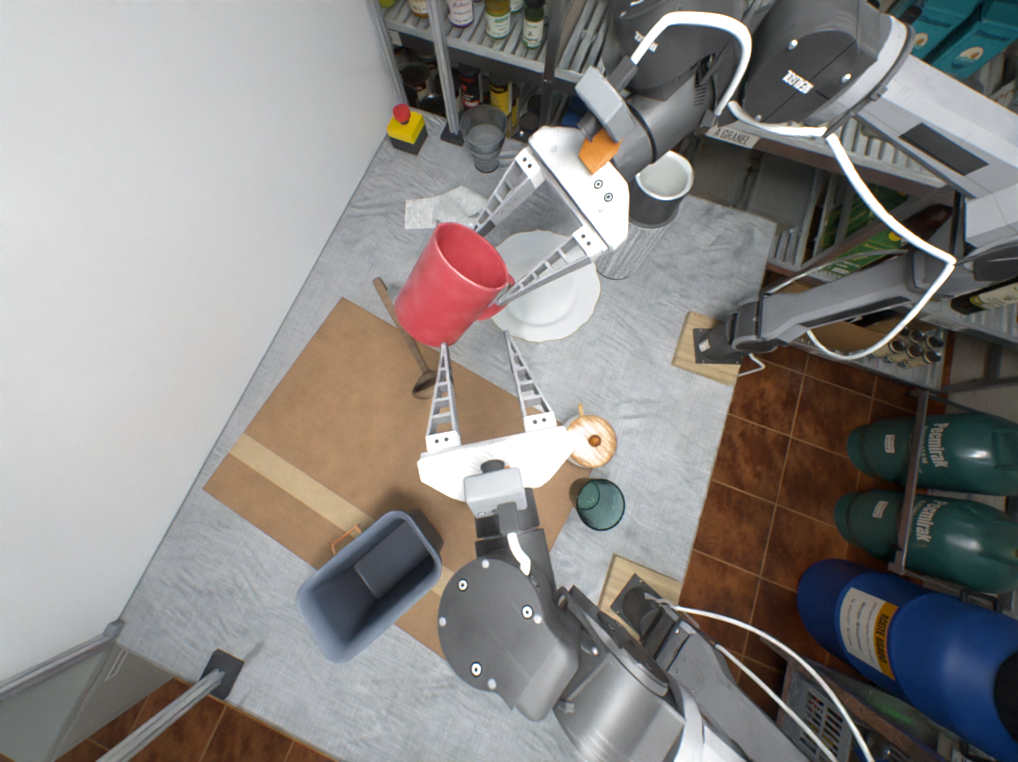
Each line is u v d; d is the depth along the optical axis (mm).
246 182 547
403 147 798
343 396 688
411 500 644
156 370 522
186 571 629
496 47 842
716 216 762
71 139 357
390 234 767
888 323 1345
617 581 597
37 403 407
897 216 847
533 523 243
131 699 928
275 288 678
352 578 594
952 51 709
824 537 1461
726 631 1394
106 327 444
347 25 616
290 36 529
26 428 406
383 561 619
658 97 244
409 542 625
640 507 638
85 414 457
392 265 751
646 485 646
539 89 1292
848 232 1045
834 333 1388
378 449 665
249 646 602
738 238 750
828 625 1247
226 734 1351
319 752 1334
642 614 517
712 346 636
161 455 579
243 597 618
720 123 256
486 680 158
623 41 222
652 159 282
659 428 668
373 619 505
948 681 918
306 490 651
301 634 605
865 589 1191
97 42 350
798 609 1378
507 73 877
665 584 595
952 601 1028
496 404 679
